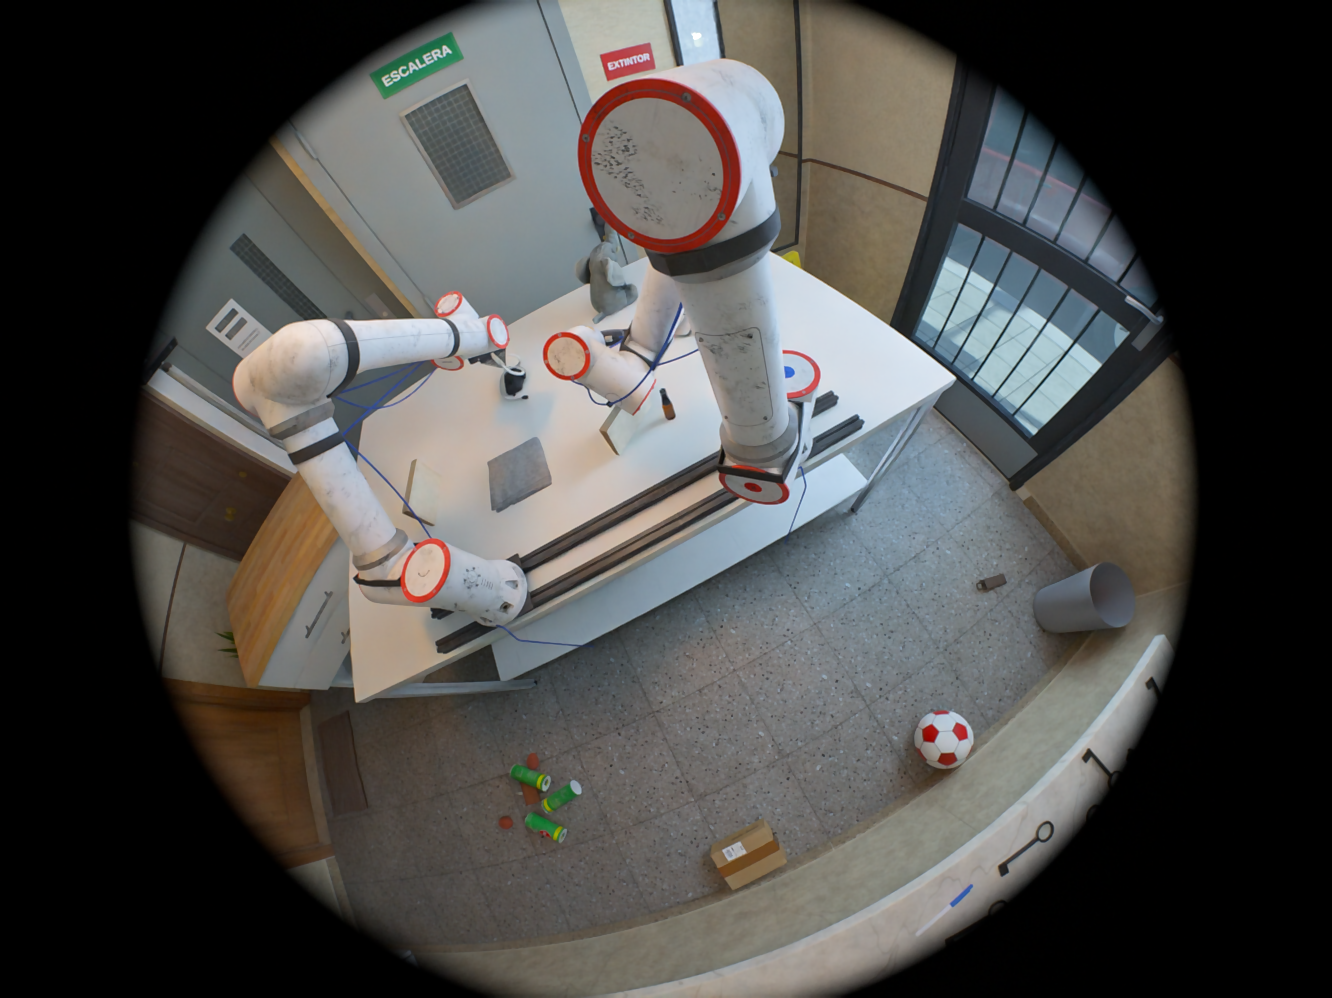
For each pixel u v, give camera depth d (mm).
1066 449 1012
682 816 1124
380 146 730
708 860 1023
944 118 737
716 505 697
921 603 1286
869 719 1144
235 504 1349
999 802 630
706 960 606
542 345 1147
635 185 191
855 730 1139
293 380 336
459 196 1003
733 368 338
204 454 1072
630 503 748
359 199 824
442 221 1037
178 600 1107
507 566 685
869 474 1597
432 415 1122
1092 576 933
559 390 1010
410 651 724
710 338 314
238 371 336
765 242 225
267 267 866
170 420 858
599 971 658
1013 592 1188
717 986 349
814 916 629
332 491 453
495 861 1123
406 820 1253
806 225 1734
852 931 360
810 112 1174
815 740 1159
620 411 770
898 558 1393
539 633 1366
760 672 1324
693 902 934
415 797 1308
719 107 137
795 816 1042
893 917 354
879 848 781
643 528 742
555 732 1371
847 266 1665
